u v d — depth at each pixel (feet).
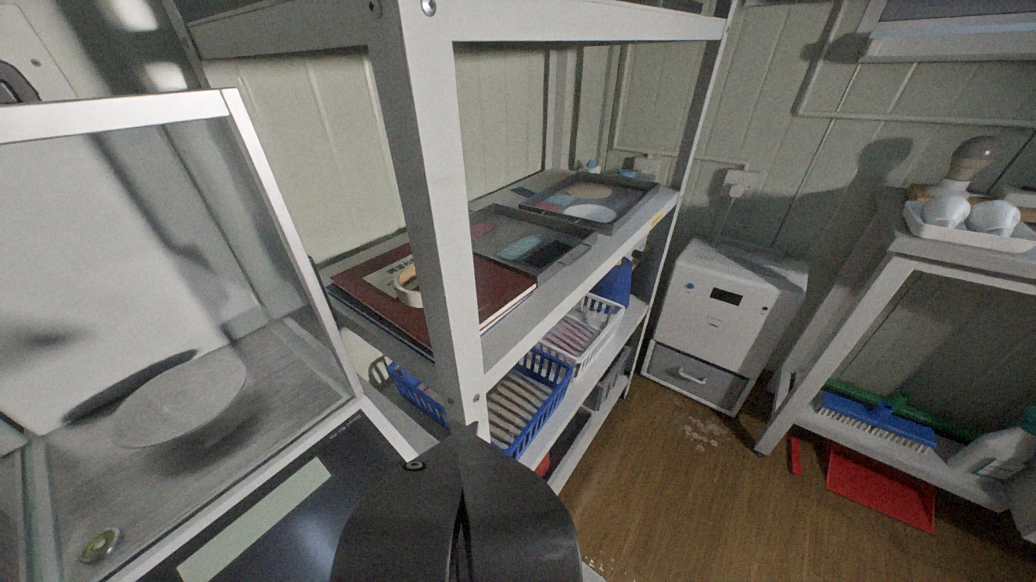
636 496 3.393
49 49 1.095
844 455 3.640
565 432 3.332
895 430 3.122
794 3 2.814
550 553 0.195
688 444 3.816
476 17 0.715
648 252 4.471
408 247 1.985
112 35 1.181
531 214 2.344
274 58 1.544
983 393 3.202
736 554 2.977
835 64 2.829
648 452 3.758
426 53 0.641
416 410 2.545
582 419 3.662
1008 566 2.841
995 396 3.161
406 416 1.216
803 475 3.497
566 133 3.684
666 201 2.637
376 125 2.020
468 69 2.396
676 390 4.314
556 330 3.162
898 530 3.077
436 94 0.688
